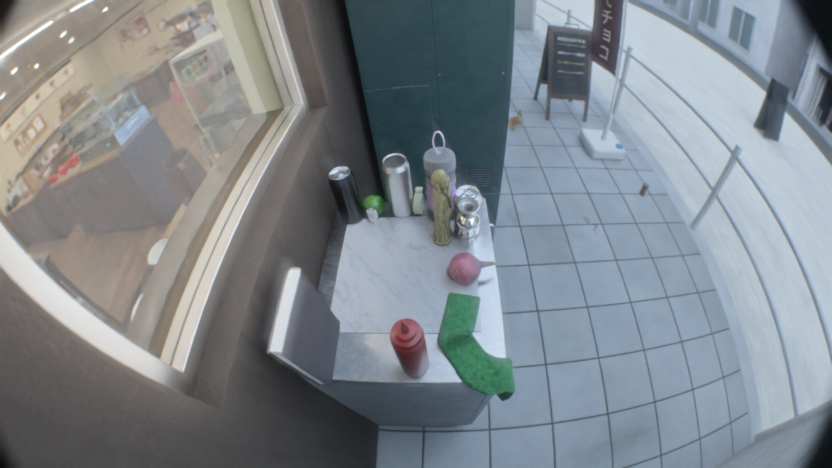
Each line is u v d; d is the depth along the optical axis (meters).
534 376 1.375
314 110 0.843
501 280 1.735
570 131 2.585
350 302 0.705
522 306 1.618
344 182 0.750
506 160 2.383
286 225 0.607
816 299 0.523
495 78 1.019
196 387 0.375
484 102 1.101
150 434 0.220
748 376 1.004
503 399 0.641
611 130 2.571
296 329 0.463
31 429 0.077
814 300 0.537
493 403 1.326
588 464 1.052
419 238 0.798
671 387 1.165
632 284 1.586
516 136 2.582
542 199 2.085
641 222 1.857
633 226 1.845
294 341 0.453
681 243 1.697
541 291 1.657
